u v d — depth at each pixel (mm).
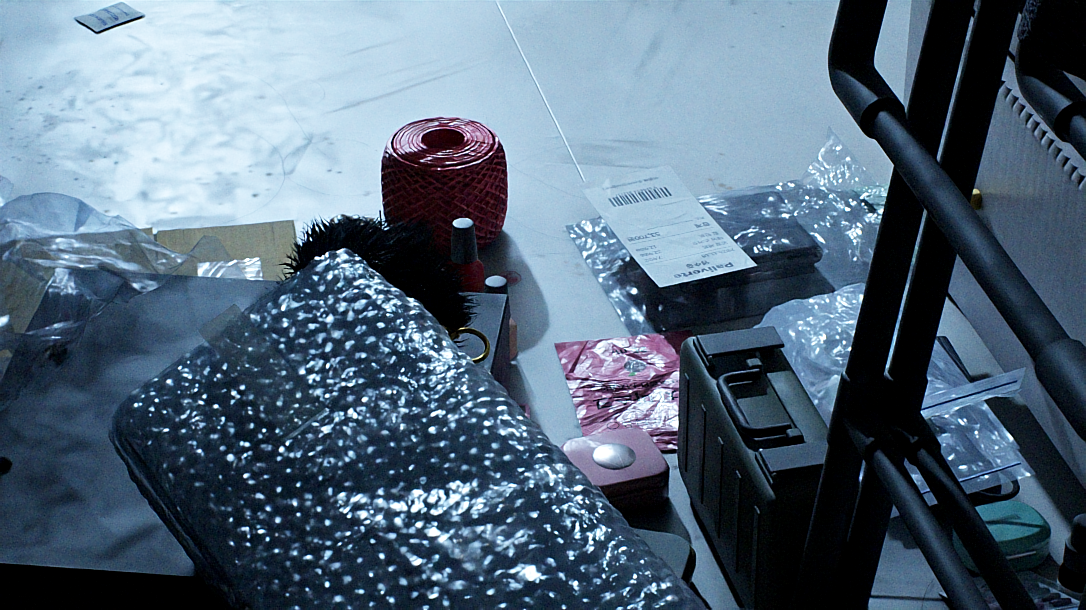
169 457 1241
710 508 1608
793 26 2294
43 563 1315
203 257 1915
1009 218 1636
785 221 1939
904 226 1334
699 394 1596
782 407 1552
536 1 2346
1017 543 1591
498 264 1938
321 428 1217
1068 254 1545
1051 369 1062
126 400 1441
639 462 1664
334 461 1199
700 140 2108
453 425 1188
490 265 1937
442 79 2210
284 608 1148
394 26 2303
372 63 2238
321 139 2116
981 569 1286
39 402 1447
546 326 1861
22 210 2017
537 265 1936
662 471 1656
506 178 1948
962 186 1328
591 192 1962
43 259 1913
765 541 1489
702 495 1621
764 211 1951
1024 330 1093
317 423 1220
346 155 2091
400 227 1421
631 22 2305
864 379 1383
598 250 1954
